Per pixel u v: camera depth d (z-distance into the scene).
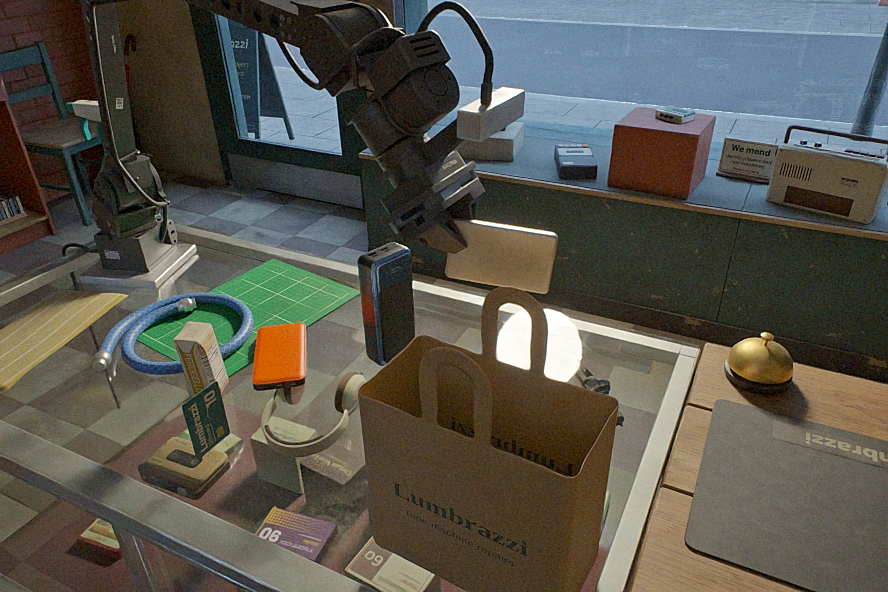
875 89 4.400
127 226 1.163
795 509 0.729
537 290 0.693
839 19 8.357
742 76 6.157
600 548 1.266
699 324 2.615
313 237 3.518
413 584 0.888
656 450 0.822
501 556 0.598
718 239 2.432
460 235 0.683
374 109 0.646
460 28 8.665
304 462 1.313
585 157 2.686
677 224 2.475
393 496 0.645
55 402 2.415
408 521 0.651
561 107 5.477
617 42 7.636
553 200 2.659
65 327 1.068
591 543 0.642
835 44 7.161
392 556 0.925
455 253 0.691
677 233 2.491
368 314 0.924
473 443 0.548
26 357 1.001
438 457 0.581
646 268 2.614
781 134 4.743
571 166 2.614
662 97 5.645
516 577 0.601
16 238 3.460
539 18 9.153
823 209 2.293
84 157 4.139
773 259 2.377
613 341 1.031
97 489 0.791
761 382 0.886
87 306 1.122
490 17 9.327
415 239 0.678
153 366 0.951
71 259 1.294
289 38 0.691
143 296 3.036
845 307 2.344
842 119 4.986
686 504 0.740
